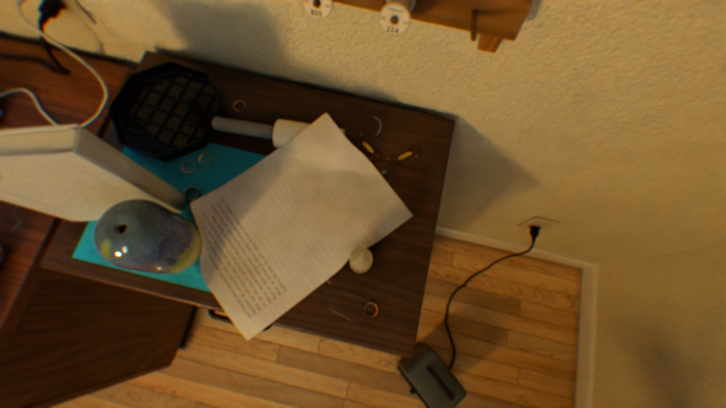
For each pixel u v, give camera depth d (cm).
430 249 52.6
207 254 50.1
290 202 53.8
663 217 79.3
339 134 51.8
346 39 49.0
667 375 91.9
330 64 55.1
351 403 119.6
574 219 92.8
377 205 54.1
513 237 121.5
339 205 53.9
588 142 58.8
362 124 58.0
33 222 57.5
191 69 57.3
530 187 80.5
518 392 122.4
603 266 125.7
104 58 69.6
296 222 52.9
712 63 39.3
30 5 58.6
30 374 62.4
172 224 40.0
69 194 41.4
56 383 68.8
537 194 83.2
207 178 54.4
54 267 49.9
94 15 57.1
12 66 65.4
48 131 32.8
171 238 39.7
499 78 49.3
